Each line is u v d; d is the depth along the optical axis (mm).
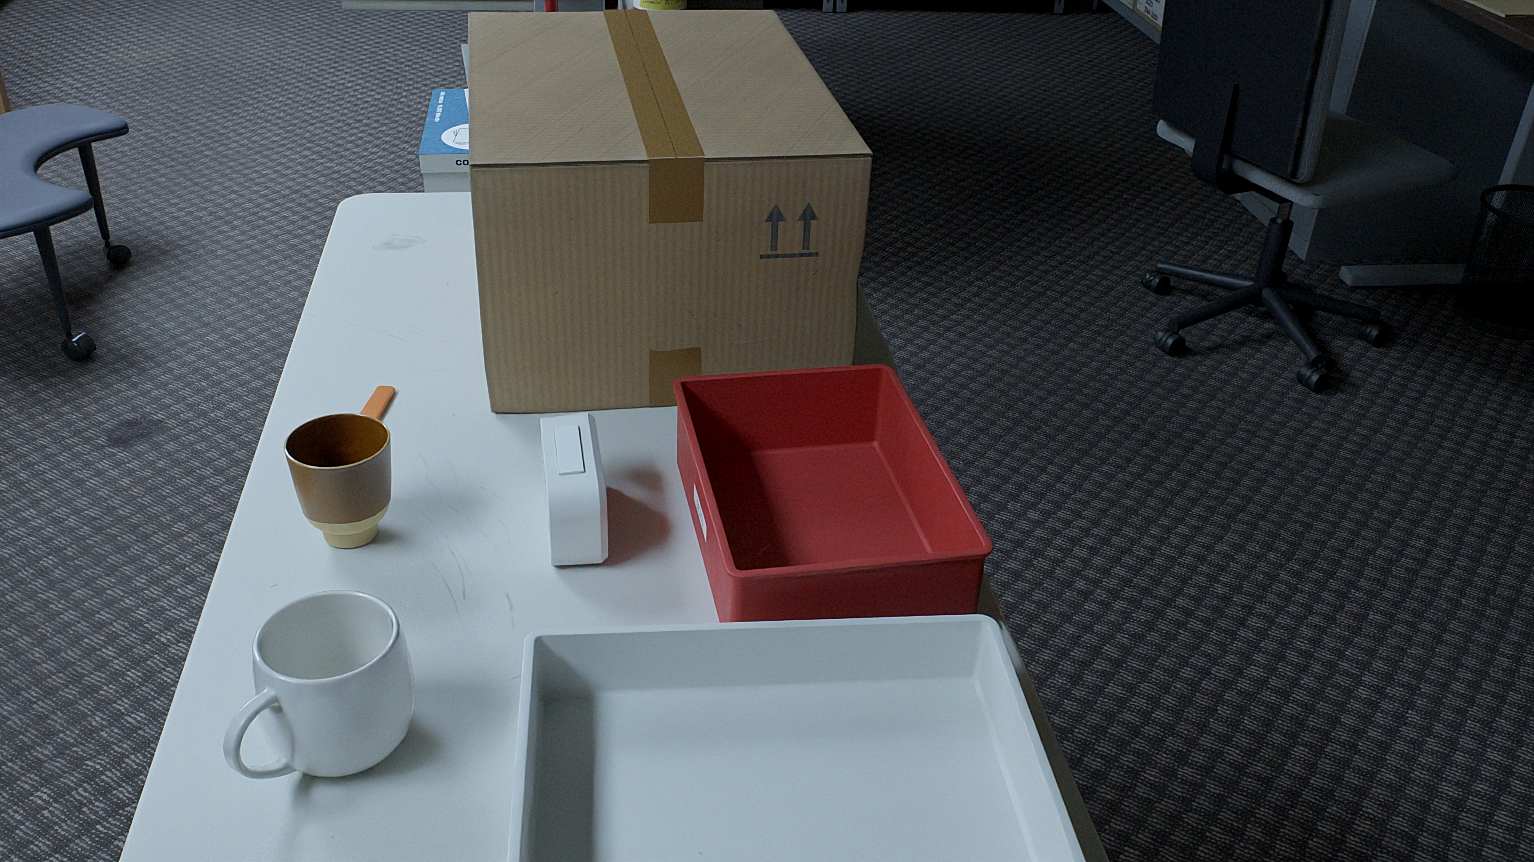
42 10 4789
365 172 3649
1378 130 2889
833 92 4397
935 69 4656
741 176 1171
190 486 2389
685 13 1532
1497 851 1812
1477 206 3411
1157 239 3501
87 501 2338
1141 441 2657
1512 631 2208
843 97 4358
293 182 3569
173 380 2691
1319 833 1826
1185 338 3037
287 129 3897
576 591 1044
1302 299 3013
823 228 1213
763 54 1413
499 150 1149
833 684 961
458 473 1173
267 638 866
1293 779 1908
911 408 1135
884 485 1179
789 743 912
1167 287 3216
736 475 1182
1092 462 2585
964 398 2768
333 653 919
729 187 1175
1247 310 3172
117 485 2381
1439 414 2799
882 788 882
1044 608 2206
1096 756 1929
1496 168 3359
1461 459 2653
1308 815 1852
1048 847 815
